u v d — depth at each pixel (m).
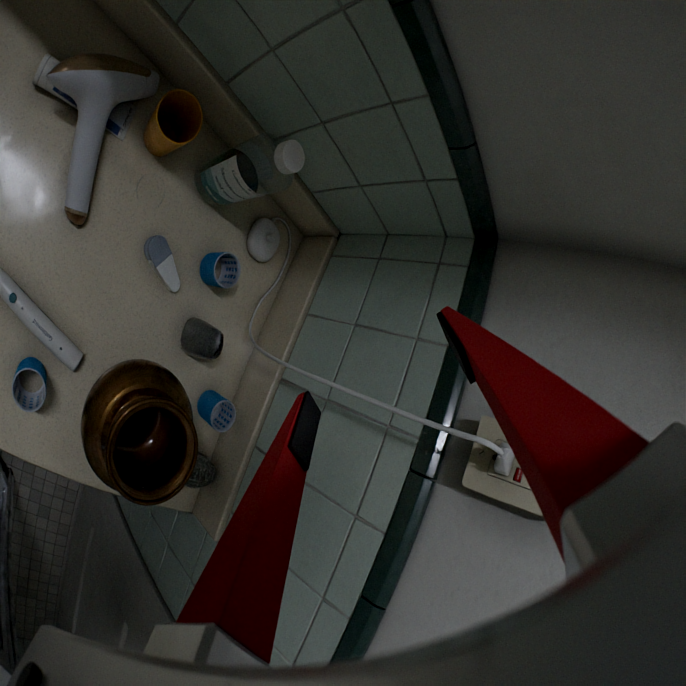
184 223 0.455
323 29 0.259
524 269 0.391
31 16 0.176
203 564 0.480
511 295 0.390
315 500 0.422
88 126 0.267
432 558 0.321
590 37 0.151
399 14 0.215
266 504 0.077
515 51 0.204
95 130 0.277
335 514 0.398
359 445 0.420
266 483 0.084
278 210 0.596
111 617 0.588
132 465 0.400
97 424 0.304
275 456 0.095
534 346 0.350
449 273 0.445
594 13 0.132
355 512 0.386
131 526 0.649
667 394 0.231
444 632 0.276
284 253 0.626
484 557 0.291
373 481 0.389
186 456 0.372
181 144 0.349
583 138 0.233
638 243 0.279
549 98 0.223
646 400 0.246
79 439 0.359
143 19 0.272
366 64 0.282
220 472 0.526
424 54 0.241
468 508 0.324
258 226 0.546
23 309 0.265
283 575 0.069
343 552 0.370
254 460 0.509
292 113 0.386
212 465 0.513
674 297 0.252
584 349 0.311
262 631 0.054
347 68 0.295
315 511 0.415
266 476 0.087
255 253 0.552
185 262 0.468
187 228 0.460
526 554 0.268
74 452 0.353
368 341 0.478
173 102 0.350
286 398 0.523
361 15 0.232
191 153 0.438
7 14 0.145
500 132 0.288
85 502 0.907
